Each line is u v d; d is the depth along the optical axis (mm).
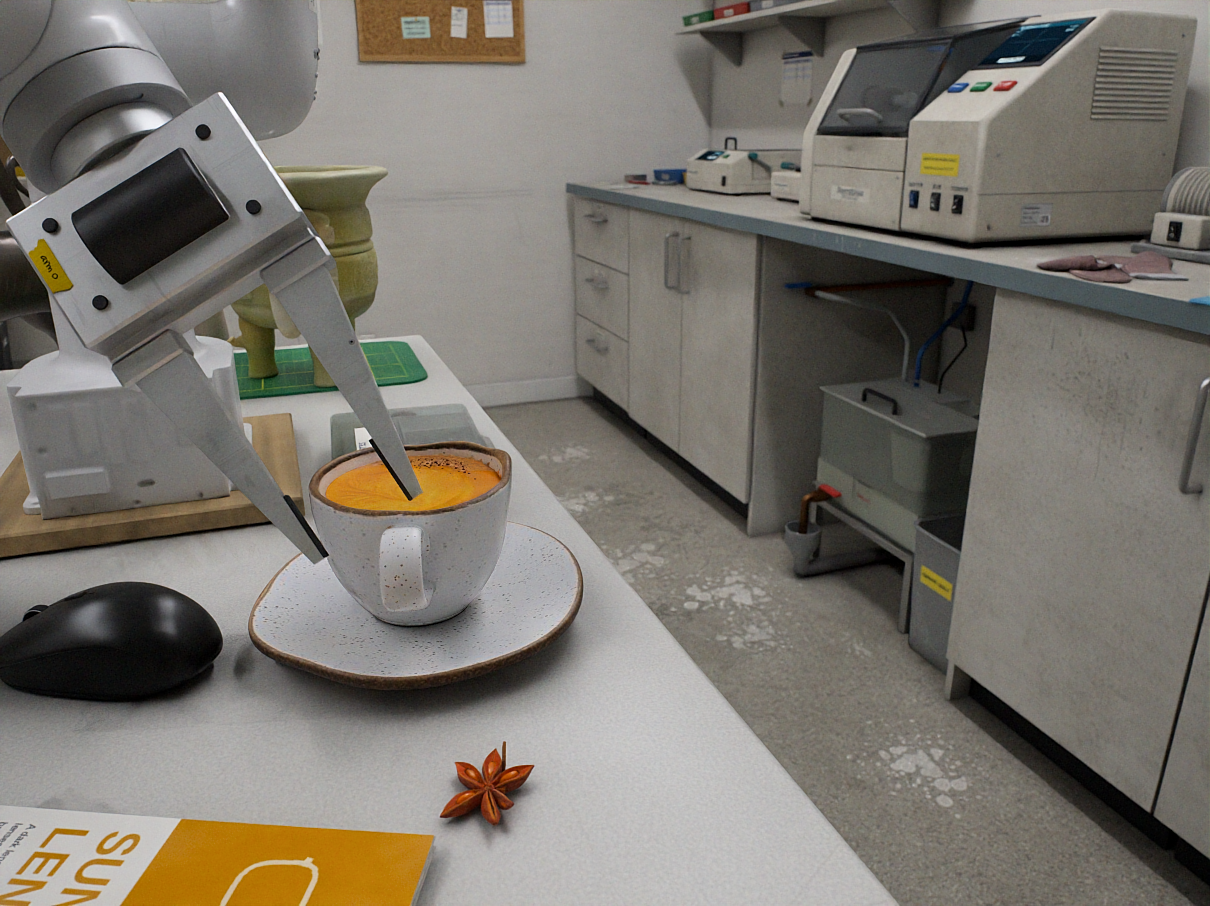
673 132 3825
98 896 281
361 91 3372
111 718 379
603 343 3595
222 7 533
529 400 3967
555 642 435
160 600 399
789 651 2101
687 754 357
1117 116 1750
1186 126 1891
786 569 2485
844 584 2402
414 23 3349
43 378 542
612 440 3495
